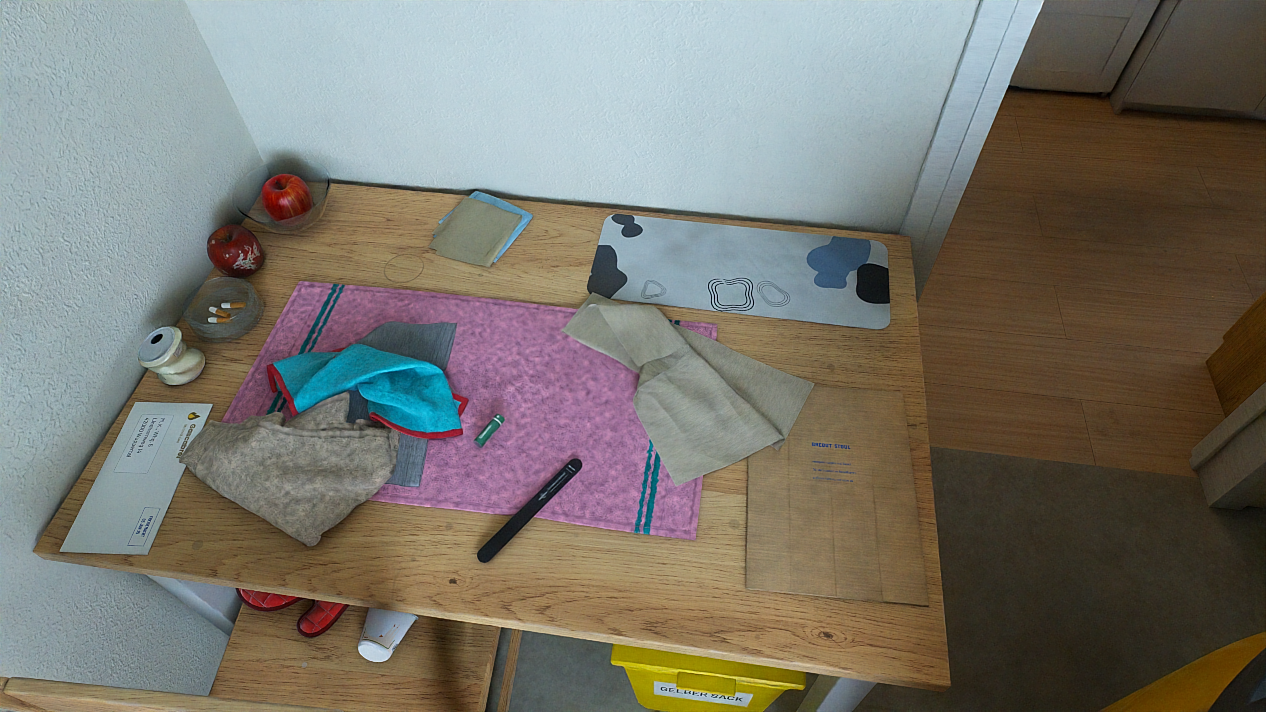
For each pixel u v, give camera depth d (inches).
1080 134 102.09
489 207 51.41
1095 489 71.59
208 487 40.02
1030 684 61.57
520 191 53.15
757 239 50.01
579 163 50.46
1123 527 69.33
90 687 29.53
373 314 46.59
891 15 39.81
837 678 40.80
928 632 35.11
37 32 36.07
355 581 36.93
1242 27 92.55
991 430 75.50
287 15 44.99
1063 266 88.18
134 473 40.49
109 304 42.09
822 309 46.43
